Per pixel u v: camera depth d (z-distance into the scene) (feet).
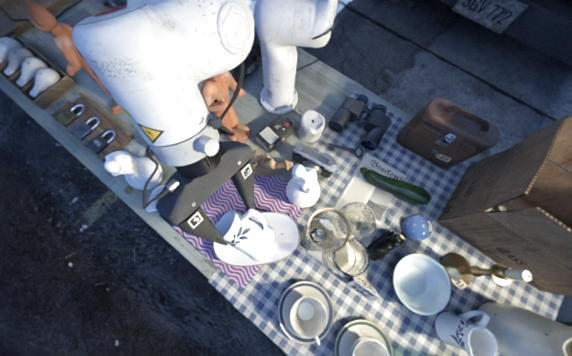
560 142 1.632
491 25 4.287
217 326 4.018
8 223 4.513
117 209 4.614
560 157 1.693
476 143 1.795
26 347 3.900
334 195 2.162
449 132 1.856
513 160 1.688
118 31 0.522
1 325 3.993
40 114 2.395
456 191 2.146
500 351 1.681
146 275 4.254
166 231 2.051
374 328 1.800
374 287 1.928
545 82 5.643
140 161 1.955
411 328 1.841
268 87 2.156
